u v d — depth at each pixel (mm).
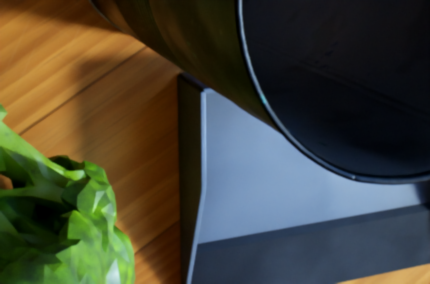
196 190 357
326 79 259
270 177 398
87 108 357
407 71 233
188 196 370
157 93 368
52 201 279
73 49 348
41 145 354
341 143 203
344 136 210
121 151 369
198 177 352
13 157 284
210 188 387
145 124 370
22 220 262
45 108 350
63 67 348
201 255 392
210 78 200
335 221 418
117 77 359
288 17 317
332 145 200
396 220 431
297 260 417
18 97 345
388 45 249
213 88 221
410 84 227
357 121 221
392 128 211
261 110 170
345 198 418
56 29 343
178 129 375
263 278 414
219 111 378
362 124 218
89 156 364
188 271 385
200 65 201
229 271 403
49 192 280
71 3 342
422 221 439
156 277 394
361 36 265
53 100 351
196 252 390
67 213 251
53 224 285
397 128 210
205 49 185
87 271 236
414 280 457
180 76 367
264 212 402
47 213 295
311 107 239
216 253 395
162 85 368
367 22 266
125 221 380
